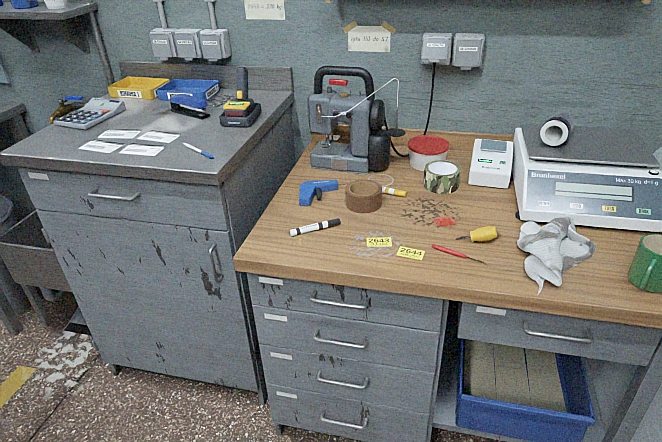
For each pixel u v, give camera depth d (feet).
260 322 4.223
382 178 4.734
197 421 5.469
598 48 4.395
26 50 5.896
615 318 3.203
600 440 4.427
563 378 4.981
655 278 3.192
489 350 5.265
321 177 4.798
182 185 4.007
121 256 4.685
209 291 4.655
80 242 4.717
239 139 4.269
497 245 3.766
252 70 5.256
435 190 4.441
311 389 4.579
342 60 5.023
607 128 4.430
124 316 5.214
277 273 3.730
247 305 4.766
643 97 4.528
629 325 3.305
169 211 4.204
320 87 4.598
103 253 4.725
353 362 4.217
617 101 4.602
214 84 5.252
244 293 4.657
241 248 3.860
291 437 5.263
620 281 3.369
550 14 4.339
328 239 3.918
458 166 4.489
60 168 4.124
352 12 4.738
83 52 5.703
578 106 4.711
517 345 3.650
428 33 4.626
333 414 4.716
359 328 3.964
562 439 4.316
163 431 5.381
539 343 3.587
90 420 5.532
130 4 5.247
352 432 4.807
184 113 4.793
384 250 3.767
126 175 3.986
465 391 4.843
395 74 4.970
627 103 4.590
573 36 4.391
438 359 4.033
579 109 4.724
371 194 4.174
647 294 3.252
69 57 5.803
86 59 5.761
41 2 5.471
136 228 4.420
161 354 5.442
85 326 6.757
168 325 5.112
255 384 5.321
